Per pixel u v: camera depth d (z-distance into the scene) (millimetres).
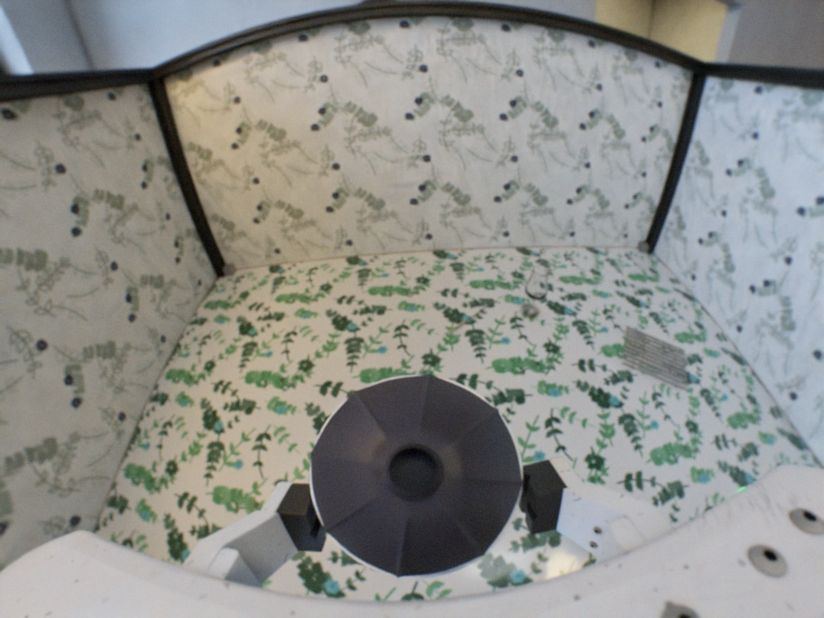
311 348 724
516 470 66
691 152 694
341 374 664
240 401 602
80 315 391
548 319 766
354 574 349
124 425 476
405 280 915
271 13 772
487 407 75
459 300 837
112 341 482
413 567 51
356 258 1022
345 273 958
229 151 726
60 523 246
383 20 532
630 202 907
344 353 710
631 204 912
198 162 727
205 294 912
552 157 810
